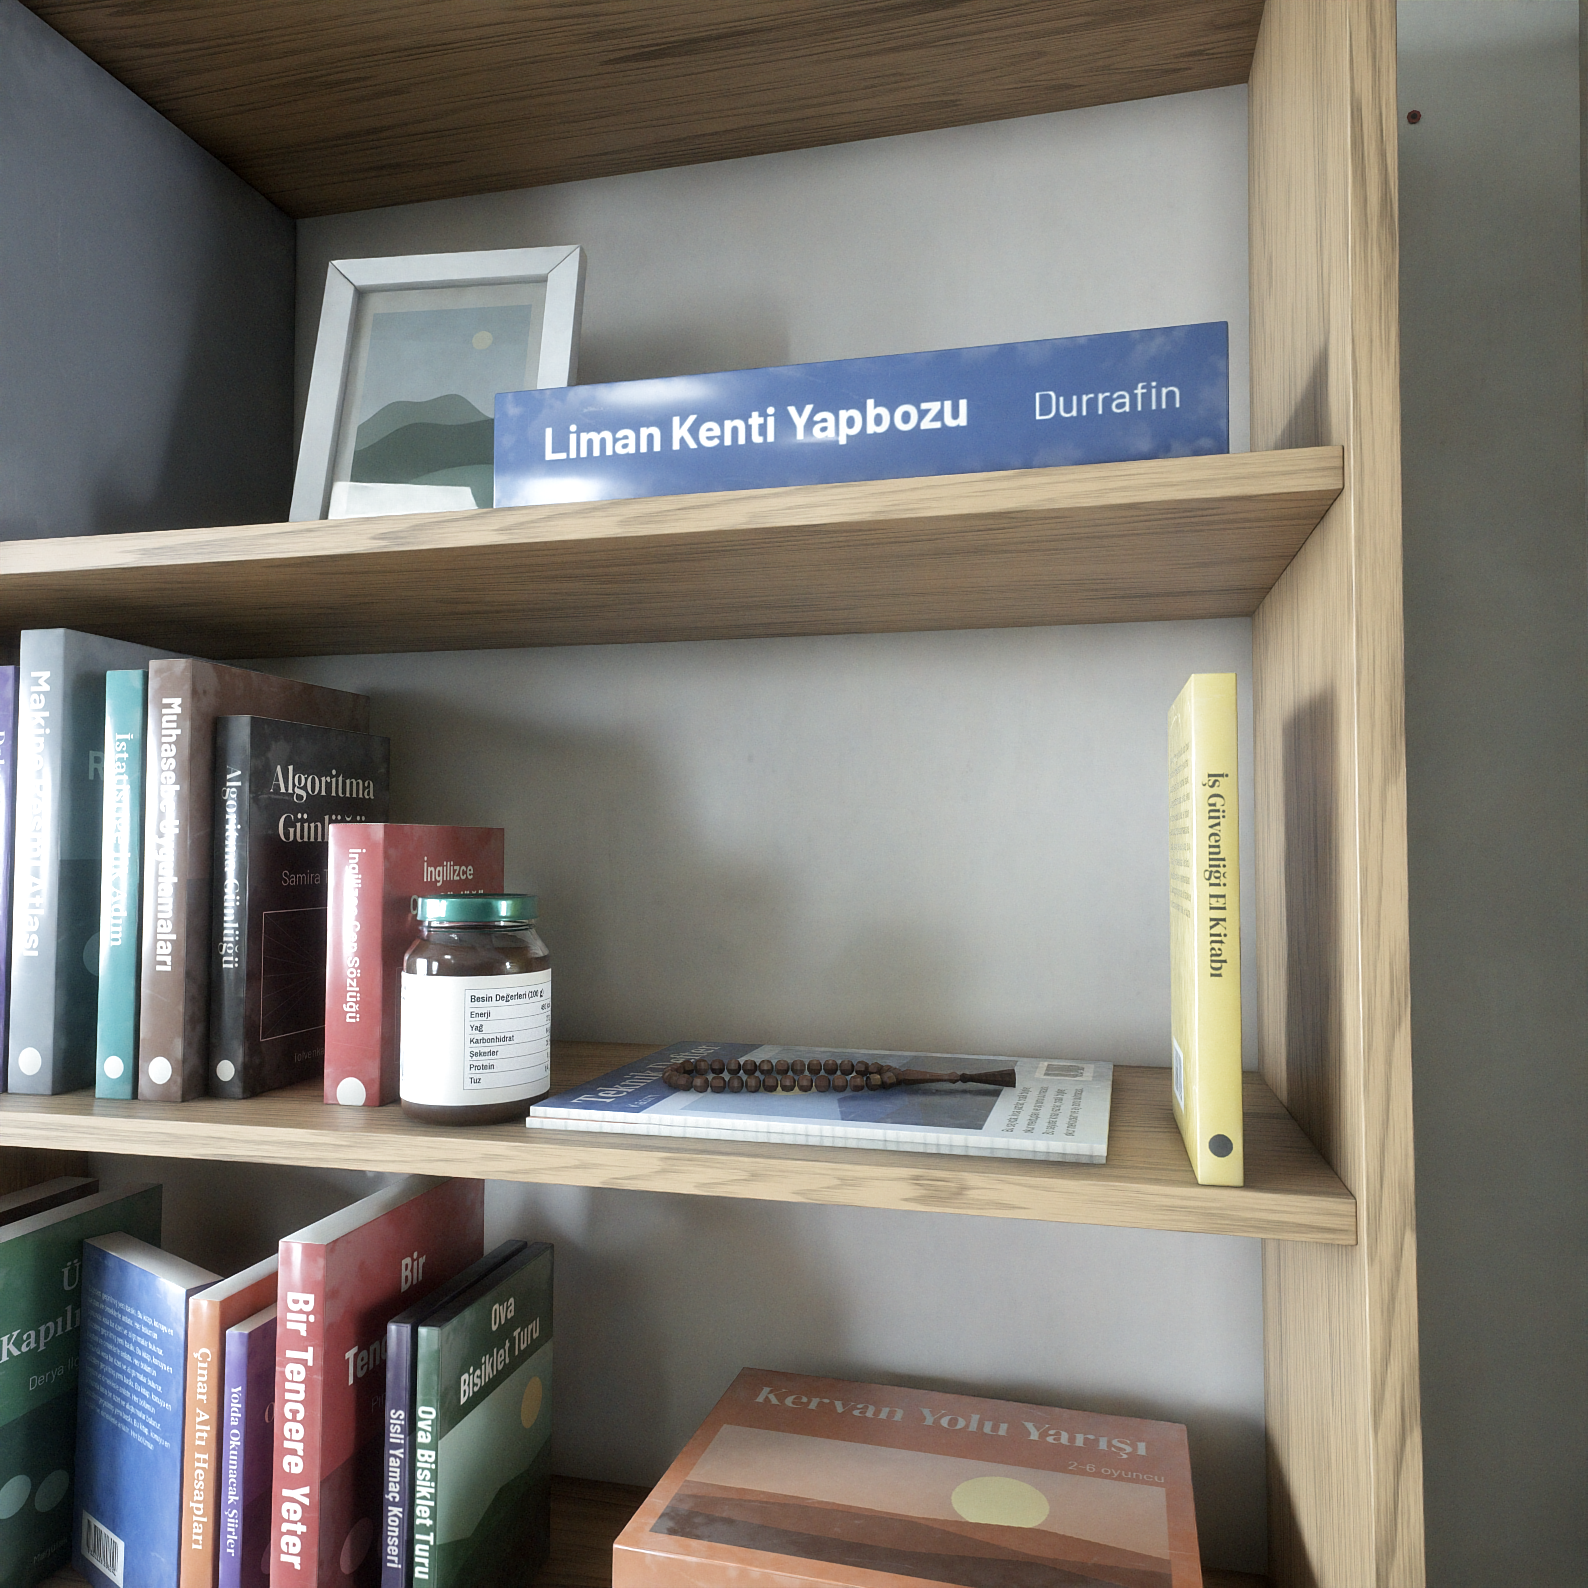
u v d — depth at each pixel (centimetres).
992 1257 76.6
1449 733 73.0
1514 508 72.7
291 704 72.7
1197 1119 48.6
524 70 74.4
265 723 66.6
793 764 81.0
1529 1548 70.4
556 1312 83.6
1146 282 76.6
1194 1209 48.0
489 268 73.4
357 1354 63.2
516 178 86.3
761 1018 80.9
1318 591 53.1
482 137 81.4
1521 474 72.7
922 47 72.2
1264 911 69.9
